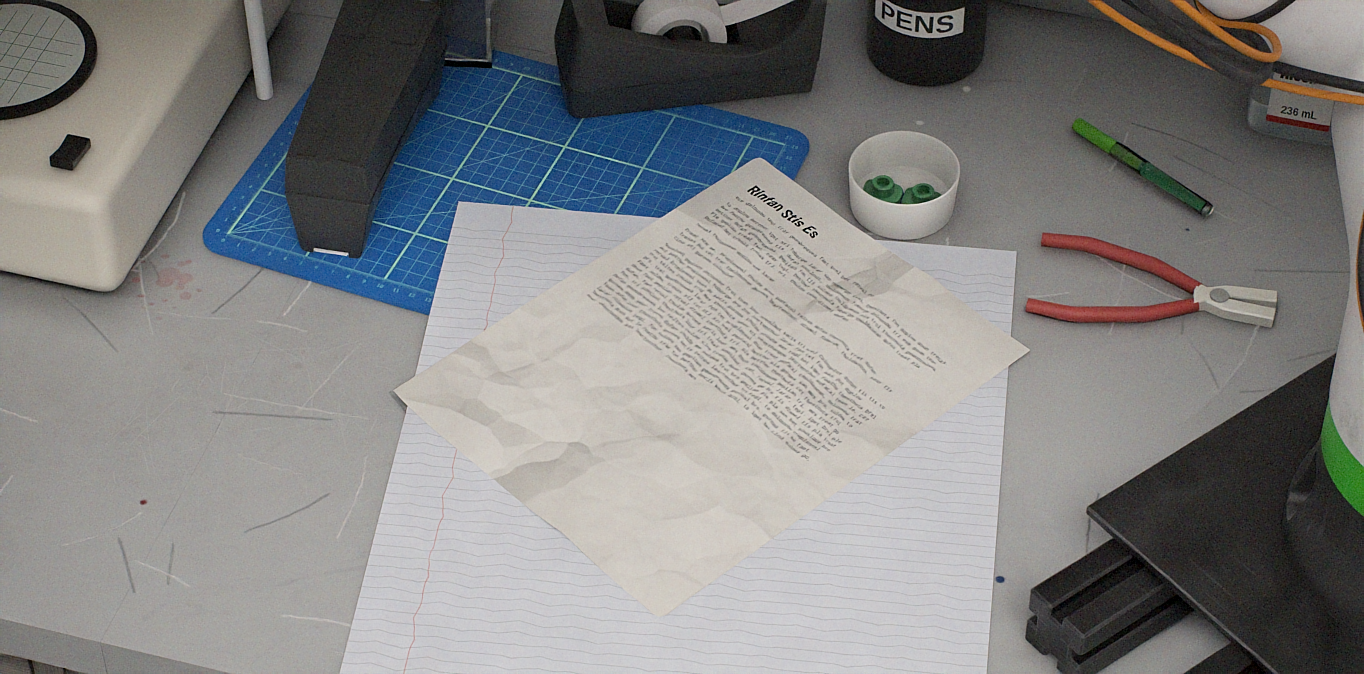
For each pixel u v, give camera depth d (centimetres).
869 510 164.2
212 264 177.4
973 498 164.7
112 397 170.2
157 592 160.5
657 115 185.7
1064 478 165.9
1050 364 171.7
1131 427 168.4
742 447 167.1
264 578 161.2
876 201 176.7
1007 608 159.6
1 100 173.8
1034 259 177.5
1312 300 175.2
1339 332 173.4
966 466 166.3
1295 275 176.6
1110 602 154.5
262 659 157.4
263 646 158.0
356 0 183.0
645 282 175.6
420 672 156.7
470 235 178.5
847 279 176.2
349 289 175.6
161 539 163.0
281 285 176.2
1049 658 157.3
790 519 163.7
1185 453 160.7
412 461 166.7
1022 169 182.8
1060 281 176.3
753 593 160.2
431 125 185.2
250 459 167.0
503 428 168.2
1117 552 156.8
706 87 185.2
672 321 173.4
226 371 171.5
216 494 165.2
